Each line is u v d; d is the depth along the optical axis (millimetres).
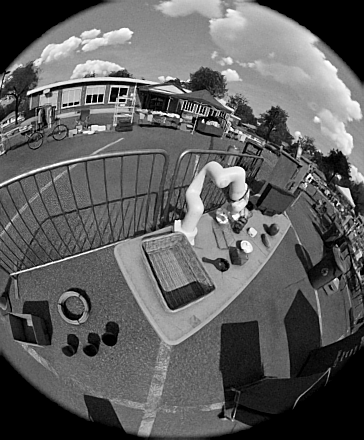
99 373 483
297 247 2271
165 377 620
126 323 950
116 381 474
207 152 1215
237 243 956
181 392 496
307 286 1570
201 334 1006
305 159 1875
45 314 672
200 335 997
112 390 372
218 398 416
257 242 1011
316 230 3169
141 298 563
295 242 2376
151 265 694
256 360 761
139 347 810
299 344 803
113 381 463
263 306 1293
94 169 2519
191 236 809
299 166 1722
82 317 794
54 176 2077
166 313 537
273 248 1004
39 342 345
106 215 1780
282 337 948
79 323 744
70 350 541
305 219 3418
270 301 1349
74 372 370
